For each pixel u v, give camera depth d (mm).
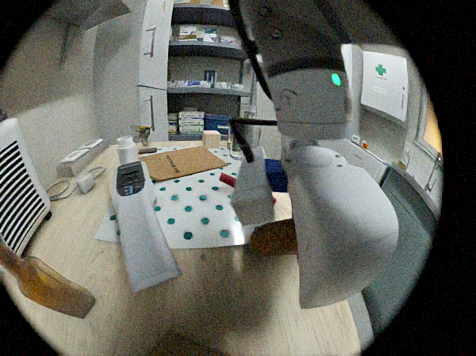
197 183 275
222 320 81
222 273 130
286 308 82
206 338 62
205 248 158
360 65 390
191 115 1193
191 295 105
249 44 63
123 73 370
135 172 197
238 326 74
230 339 61
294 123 67
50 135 202
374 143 629
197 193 249
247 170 112
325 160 79
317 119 54
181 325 73
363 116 703
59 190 203
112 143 529
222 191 257
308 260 56
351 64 427
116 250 135
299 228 89
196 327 73
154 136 715
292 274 119
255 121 119
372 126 614
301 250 75
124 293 90
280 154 1912
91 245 128
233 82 1312
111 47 282
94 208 187
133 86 412
